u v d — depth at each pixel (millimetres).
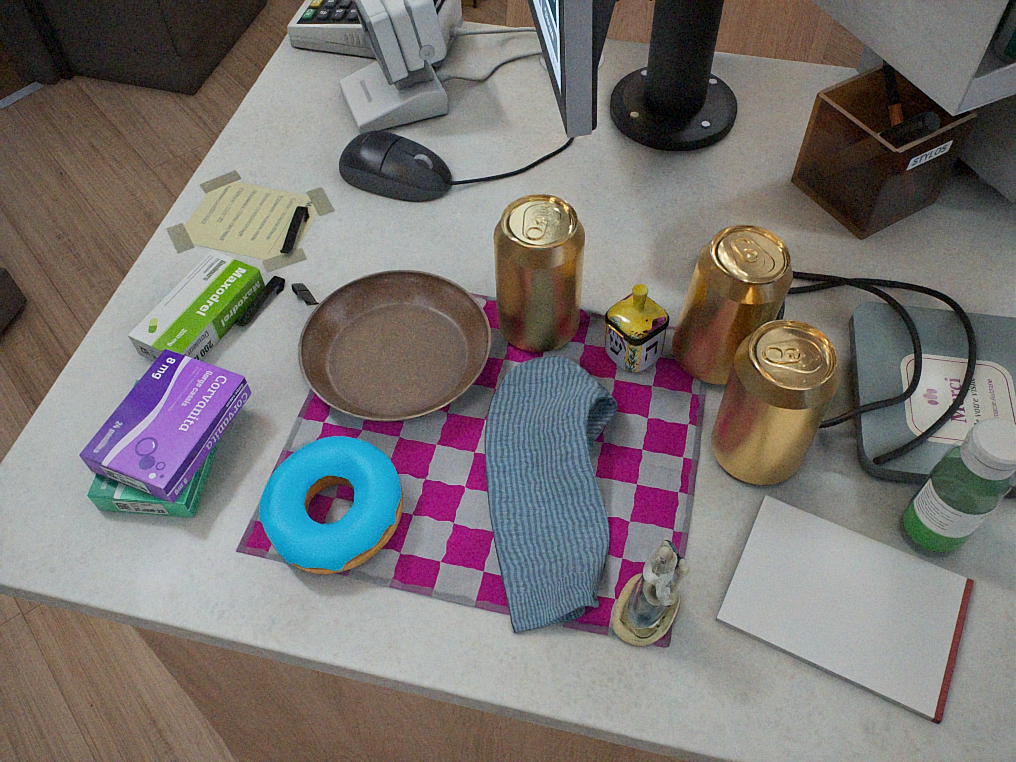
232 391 634
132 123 2511
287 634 573
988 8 568
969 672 550
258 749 975
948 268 749
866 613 568
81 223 2275
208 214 806
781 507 614
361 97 874
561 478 616
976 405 662
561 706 543
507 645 566
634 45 947
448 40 931
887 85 757
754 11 1579
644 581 514
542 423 640
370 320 720
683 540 605
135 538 616
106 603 588
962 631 565
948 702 540
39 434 669
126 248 2218
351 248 777
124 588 594
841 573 584
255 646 571
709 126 844
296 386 690
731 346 636
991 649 558
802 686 547
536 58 937
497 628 573
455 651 564
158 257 776
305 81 921
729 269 597
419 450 652
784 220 787
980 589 581
